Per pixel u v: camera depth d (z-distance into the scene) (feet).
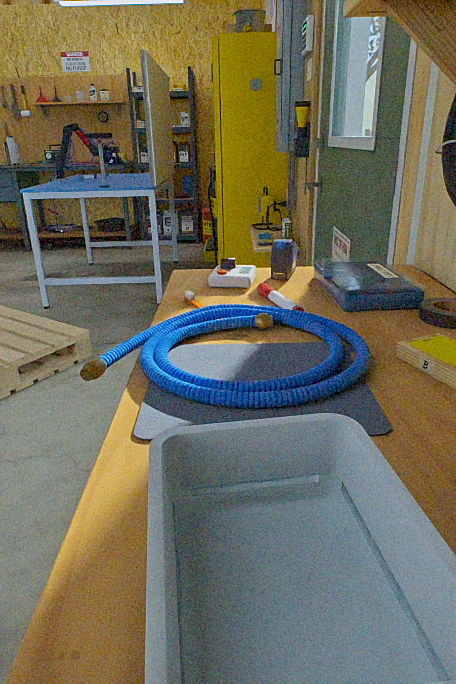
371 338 2.022
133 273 14.433
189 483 1.038
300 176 7.992
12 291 12.981
